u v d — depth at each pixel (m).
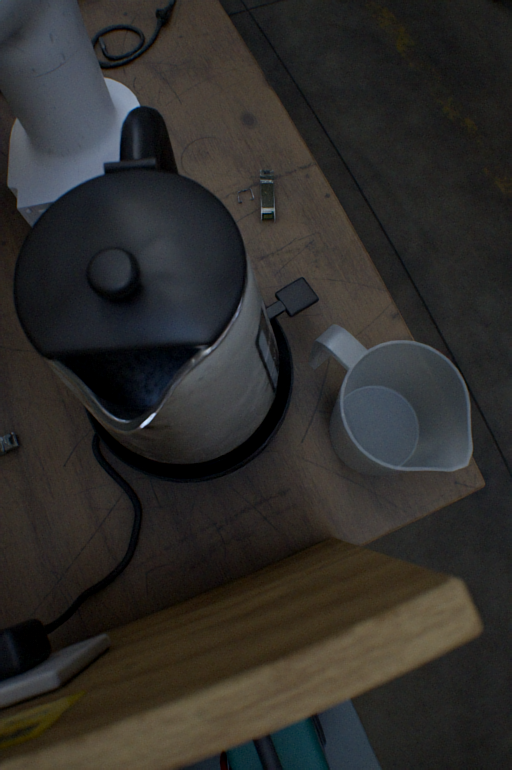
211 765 0.784
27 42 0.315
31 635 0.254
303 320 0.475
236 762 0.617
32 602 0.420
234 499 0.438
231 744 0.129
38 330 0.243
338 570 0.243
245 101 0.535
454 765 1.134
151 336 0.241
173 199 0.256
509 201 1.489
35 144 0.420
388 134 1.550
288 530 0.432
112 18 0.572
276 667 0.134
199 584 0.422
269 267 0.487
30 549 0.430
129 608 0.418
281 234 0.495
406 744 1.150
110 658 0.253
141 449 0.371
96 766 0.127
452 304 1.413
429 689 1.181
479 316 1.403
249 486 0.441
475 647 1.202
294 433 0.451
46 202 0.424
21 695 0.211
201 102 0.536
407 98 1.584
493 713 1.161
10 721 0.178
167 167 0.351
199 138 0.524
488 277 1.431
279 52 1.638
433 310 1.409
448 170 1.516
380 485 0.439
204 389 0.277
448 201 1.490
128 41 0.562
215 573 0.424
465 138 1.545
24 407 0.460
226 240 0.252
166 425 0.297
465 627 0.135
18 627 0.249
